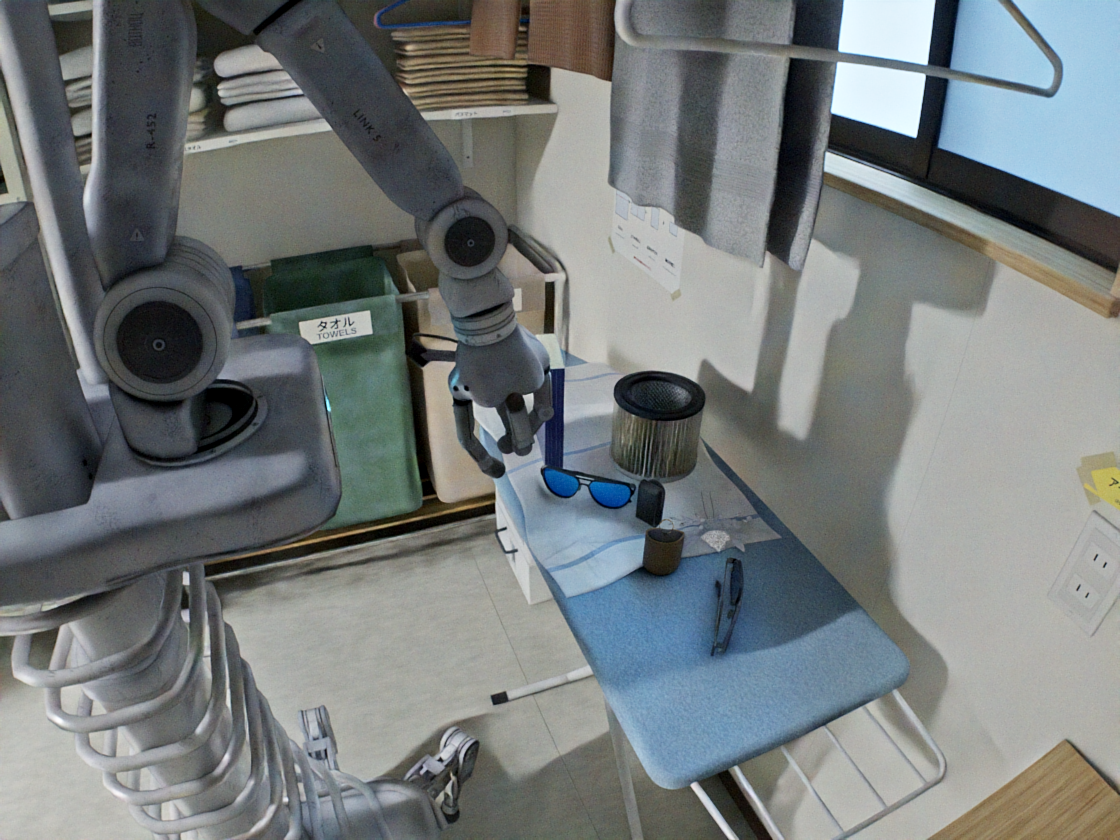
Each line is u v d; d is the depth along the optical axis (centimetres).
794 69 52.0
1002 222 68.6
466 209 55.2
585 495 104.0
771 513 101.1
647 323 143.9
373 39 168.6
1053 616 63.6
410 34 143.9
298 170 179.8
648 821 140.6
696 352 127.5
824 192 86.9
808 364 98.0
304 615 188.6
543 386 70.2
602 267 159.6
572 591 87.5
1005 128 67.0
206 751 71.7
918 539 82.8
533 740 158.5
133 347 48.0
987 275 65.7
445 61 150.2
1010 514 68.2
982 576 73.2
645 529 97.8
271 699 163.6
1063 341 58.3
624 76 71.5
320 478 55.7
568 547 94.4
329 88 46.6
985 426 69.9
